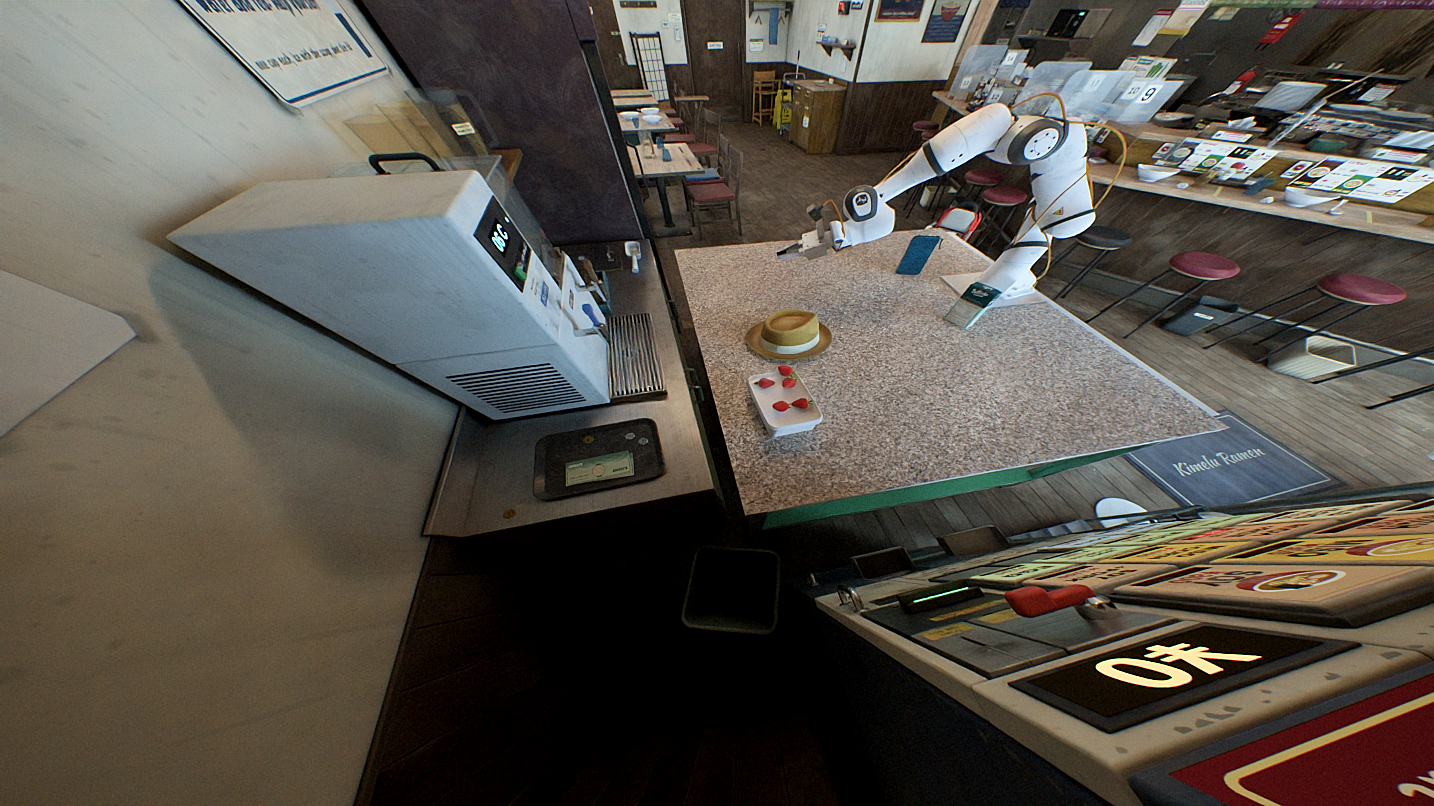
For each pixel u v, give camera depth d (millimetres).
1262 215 2001
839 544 1459
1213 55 4717
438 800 541
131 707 311
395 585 570
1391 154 1685
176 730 330
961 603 381
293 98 629
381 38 952
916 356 1063
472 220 483
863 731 558
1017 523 1521
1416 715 114
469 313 569
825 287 1317
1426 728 109
